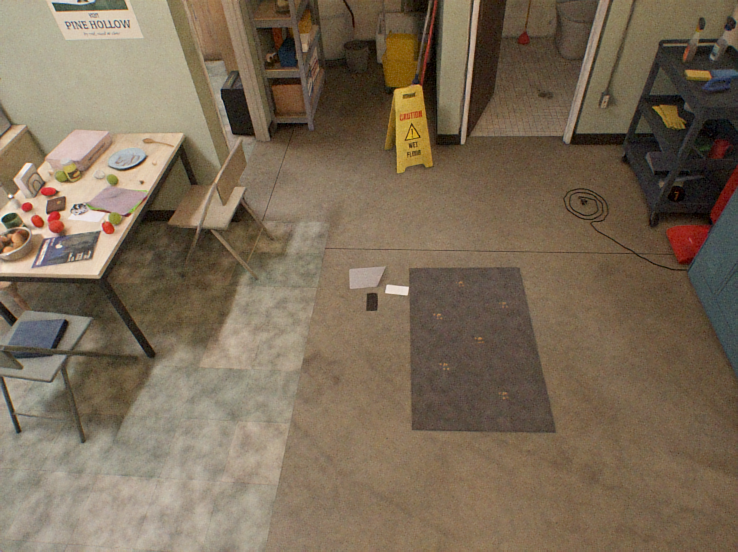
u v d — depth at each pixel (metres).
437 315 2.936
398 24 5.405
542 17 5.369
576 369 2.652
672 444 2.352
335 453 2.407
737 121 3.211
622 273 3.097
